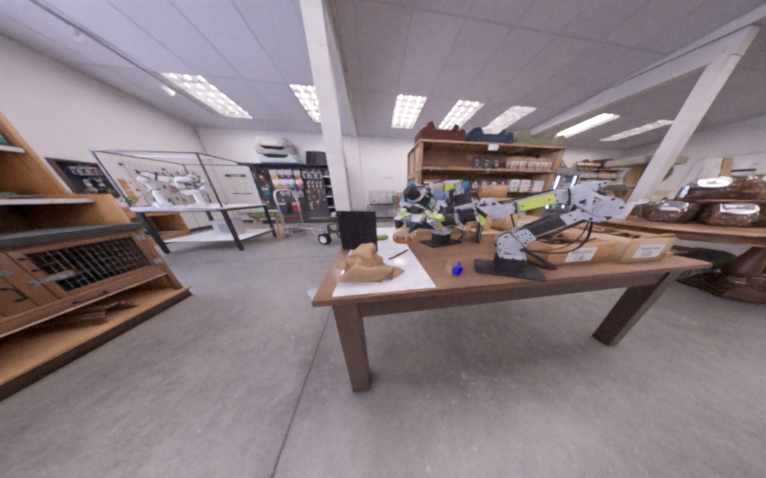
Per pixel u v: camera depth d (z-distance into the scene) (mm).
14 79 1960
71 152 2300
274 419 618
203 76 2542
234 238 2374
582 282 645
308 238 3183
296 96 3015
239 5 1688
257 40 2027
